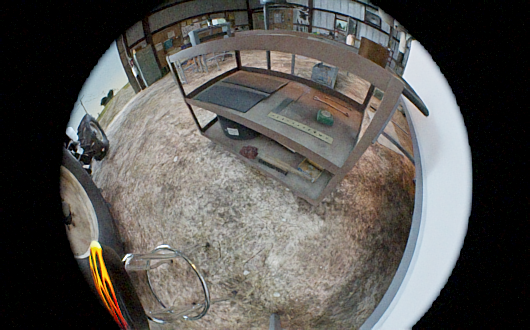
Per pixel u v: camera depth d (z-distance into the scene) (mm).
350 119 585
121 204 925
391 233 734
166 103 1678
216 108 586
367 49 163
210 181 996
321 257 742
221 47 263
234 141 975
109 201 941
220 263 749
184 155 1120
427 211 138
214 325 517
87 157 568
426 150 191
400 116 1432
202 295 636
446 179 84
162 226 847
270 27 3841
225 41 237
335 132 541
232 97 672
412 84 259
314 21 2658
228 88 731
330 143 510
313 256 750
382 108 179
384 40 1371
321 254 750
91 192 447
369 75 147
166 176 1037
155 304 514
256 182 977
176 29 1764
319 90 706
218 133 1023
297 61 2159
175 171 1053
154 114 1582
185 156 1114
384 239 726
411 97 113
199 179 1007
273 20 3318
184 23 1729
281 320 555
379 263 651
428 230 111
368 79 156
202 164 1064
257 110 613
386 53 128
